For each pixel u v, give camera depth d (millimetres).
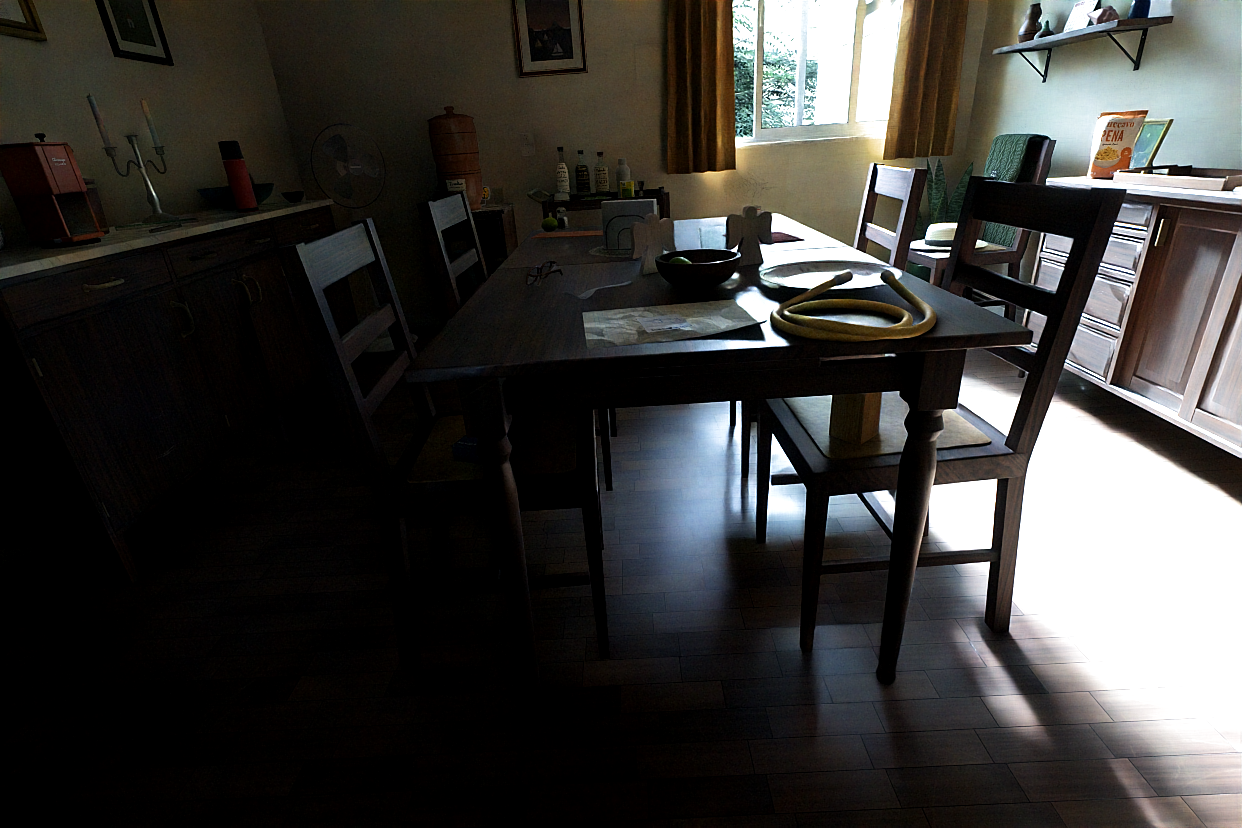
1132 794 1018
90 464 1586
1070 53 2717
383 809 1076
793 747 1134
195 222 2182
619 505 1921
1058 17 2776
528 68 3396
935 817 1004
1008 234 2973
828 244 1592
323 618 1534
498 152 3578
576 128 3528
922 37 3260
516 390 990
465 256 1946
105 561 1821
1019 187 1193
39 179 1614
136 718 1290
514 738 1189
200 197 2757
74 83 2148
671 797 1063
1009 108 3159
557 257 1676
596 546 1229
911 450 1034
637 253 1365
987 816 1001
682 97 3363
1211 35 2074
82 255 1582
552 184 3650
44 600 1671
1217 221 1731
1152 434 2114
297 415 2773
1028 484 1881
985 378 2655
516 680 1317
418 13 3299
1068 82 2739
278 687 1342
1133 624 1349
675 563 1643
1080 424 2215
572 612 1497
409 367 894
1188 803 999
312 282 1019
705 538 1736
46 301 1492
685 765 1115
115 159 2303
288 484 2184
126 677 1397
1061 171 2815
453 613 1521
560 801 1069
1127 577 1484
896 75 3337
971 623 1382
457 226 3337
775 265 1392
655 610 1485
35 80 2003
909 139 3469
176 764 1184
